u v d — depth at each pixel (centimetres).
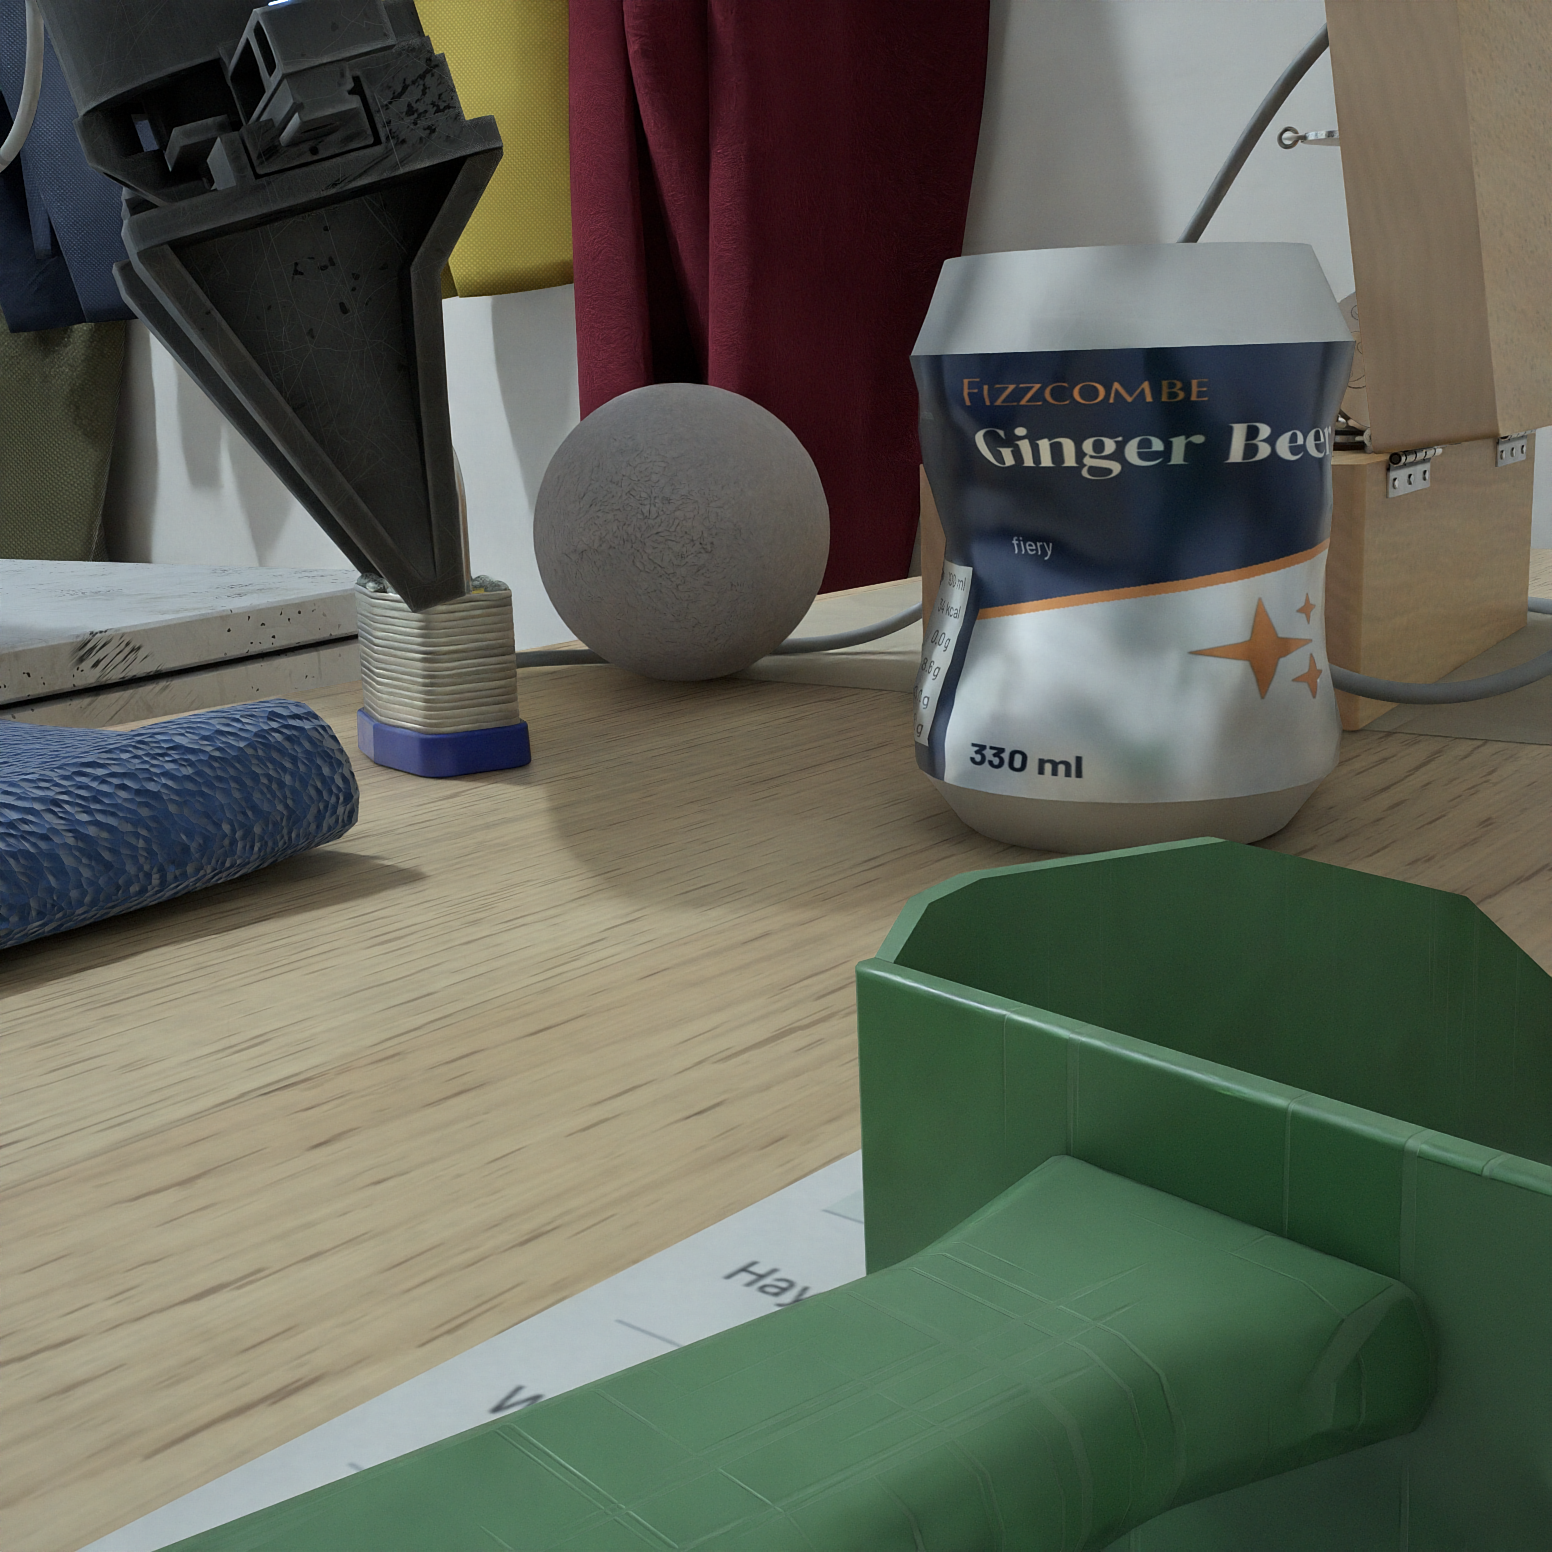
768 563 44.1
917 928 11.3
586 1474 7.1
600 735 40.5
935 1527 7.0
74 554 139.7
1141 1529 10.0
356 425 34.6
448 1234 17.3
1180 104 88.9
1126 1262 8.6
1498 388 35.7
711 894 28.1
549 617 120.0
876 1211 11.2
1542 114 40.4
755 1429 7.4
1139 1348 8.0
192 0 32.5
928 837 31.0
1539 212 39.6
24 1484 13.6
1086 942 12.7
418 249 32.8
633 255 91.5
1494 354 35.6
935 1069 10.6
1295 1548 9.2
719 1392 7.7
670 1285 16.1
